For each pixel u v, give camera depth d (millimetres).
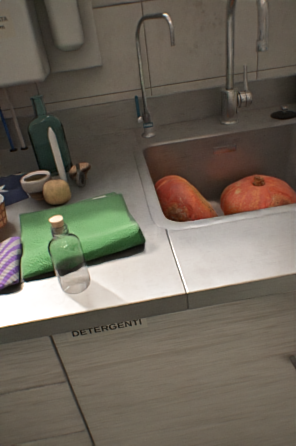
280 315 509
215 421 639
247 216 535
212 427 649
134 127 986
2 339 416
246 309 493
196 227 528
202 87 972
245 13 890
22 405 542
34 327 413
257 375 580
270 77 971
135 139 912
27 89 918
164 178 790
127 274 457
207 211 733
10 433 577
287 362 572
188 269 450
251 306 491
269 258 449
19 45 734
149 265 467
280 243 472
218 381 575
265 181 841
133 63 918
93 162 810
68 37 764
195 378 563
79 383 532
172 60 926
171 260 470
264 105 1001
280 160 923
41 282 464
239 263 448
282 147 905
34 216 593
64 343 482
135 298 417
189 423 631
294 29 924
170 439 652
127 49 899
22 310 424
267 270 430
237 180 936
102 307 412
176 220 732
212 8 875
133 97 963
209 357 539
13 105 934
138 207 604
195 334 507
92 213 582
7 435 579
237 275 429
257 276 424
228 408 622
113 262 482
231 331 514
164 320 483
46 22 820
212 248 481
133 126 985
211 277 432
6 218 611
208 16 883
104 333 481
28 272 469
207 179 924
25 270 471
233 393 599
